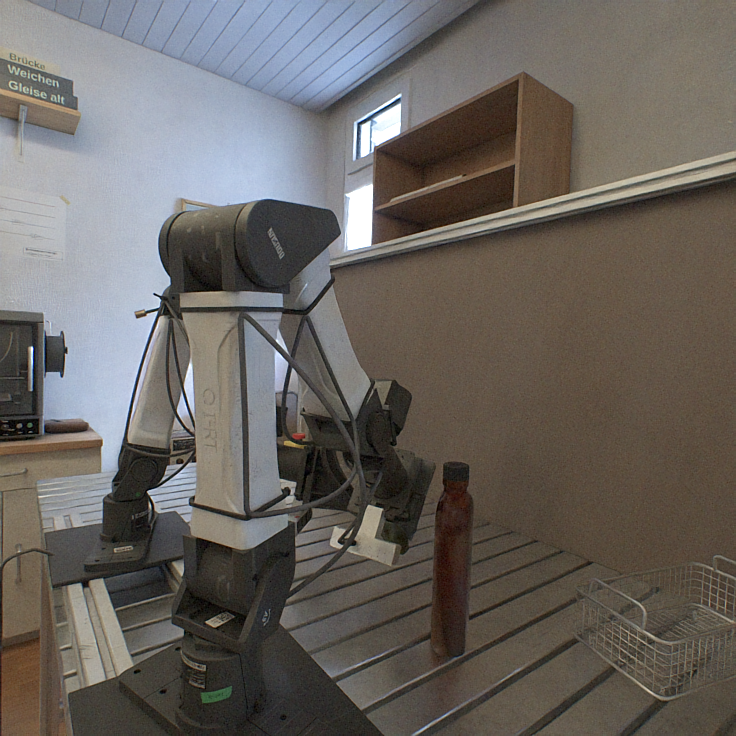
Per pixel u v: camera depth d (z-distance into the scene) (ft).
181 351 2.376
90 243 7.596
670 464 2.336
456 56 7.355
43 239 7.205
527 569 2.528
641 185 2.377
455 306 3.481
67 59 7.284
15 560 5.605
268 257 1.125
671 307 2.334
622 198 2.433
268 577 1.202
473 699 1.571
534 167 5.377
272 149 9.438
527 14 6.372
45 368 6.240
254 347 1.191
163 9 7.014
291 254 1.202
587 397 2.676
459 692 1.595
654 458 2.394
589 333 2.667
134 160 7.925
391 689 1.599
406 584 2.322
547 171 5.539
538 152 5.409
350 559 2.579
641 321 2.446
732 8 4.597
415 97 8.092
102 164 7.642
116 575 2.338
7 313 5.607
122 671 1.452
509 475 3.096
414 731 1.425
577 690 1.630
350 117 9.464
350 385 1.613
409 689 1.635
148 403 2.316
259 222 1.092
